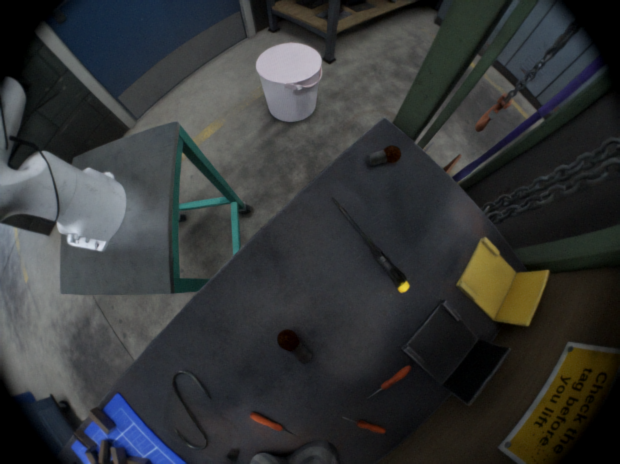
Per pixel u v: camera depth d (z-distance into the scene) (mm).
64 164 273
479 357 229
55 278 1102
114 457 187
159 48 1021
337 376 257
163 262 416
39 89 560
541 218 356
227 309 270
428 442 204
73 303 1078
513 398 160
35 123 654
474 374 214
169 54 1110
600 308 123
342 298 275
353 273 280
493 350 217
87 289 400
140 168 452
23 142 174
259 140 1274
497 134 1326
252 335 265
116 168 453
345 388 254
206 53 1318
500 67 1423
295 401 250
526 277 247
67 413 897
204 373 254
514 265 282
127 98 1114
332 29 1118
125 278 408
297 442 238
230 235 1176
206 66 1395
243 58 1404
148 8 746
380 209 294
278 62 990
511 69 1322
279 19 1475
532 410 126
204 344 262
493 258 278
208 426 239
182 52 1170
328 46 1266
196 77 1375
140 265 414
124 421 227
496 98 1397
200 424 239
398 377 248
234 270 279
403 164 306
